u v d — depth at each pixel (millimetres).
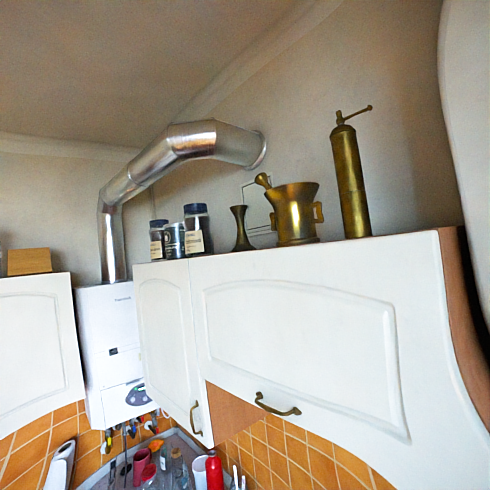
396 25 582
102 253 1361
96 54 862
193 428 734
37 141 1354
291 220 579
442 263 308
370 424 364
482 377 337
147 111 1289
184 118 1360
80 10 725
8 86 979
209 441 730
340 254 395
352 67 666
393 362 342
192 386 775
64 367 1064
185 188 1387
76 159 1476
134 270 1129
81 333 1205
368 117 647
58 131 1331
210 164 1196
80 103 1128
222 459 1227
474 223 345
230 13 770
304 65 783
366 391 368
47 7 729
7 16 765
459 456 298
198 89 1165
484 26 349
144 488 1226
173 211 1508
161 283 917
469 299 379
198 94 1202
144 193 1703
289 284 479
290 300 473
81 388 1087
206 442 733
